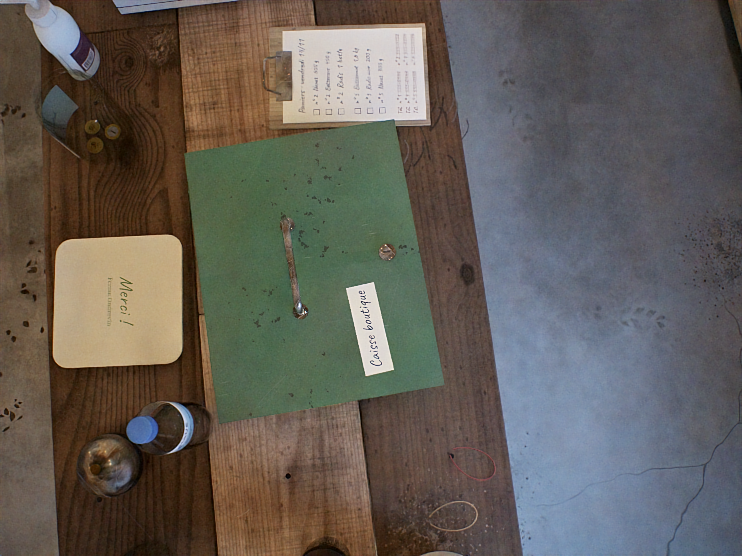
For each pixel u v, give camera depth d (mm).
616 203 1881
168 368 906
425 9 1001
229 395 794
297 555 864
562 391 1789
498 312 1826
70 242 918
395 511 874
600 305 1830
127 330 908
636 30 1976
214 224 830
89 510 872
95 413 895
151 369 905
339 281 818
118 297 916
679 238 1864
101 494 840
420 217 944
